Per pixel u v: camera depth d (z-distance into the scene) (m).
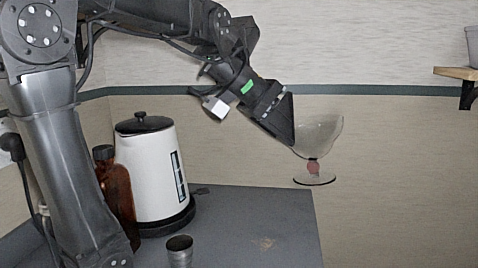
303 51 0.641
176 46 0.404
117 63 0.722
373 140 0.672
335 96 0.658
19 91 0.209
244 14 0.638
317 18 0.616
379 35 0.604
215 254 0.495
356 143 0.681
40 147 0.234
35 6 0.196
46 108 0.229
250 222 0.589
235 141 0.730
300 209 0.633
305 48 0.638
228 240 0.532
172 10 0.334
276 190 0.725
